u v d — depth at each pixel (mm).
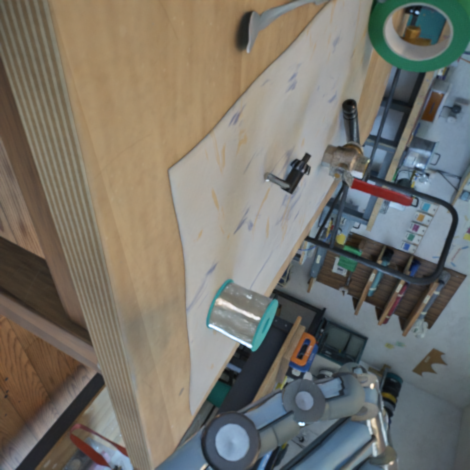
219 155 298
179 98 228
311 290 4588
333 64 482
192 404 504
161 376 373
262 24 279
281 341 1938
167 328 341
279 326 1982
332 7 397
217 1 224
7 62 167
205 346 457
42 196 346
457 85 2722
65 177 197
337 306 4541
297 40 348
